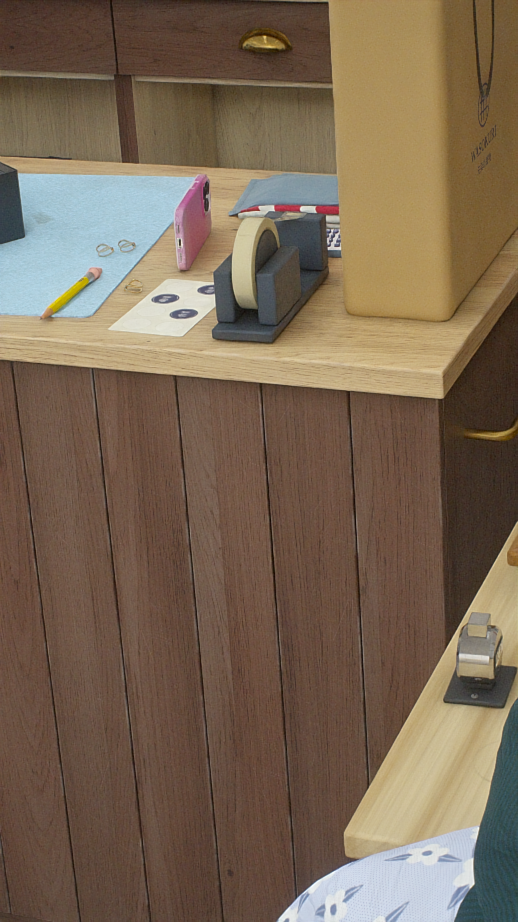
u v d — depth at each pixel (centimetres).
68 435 243.5
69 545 250.0
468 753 167.1
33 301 246.8
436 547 232.7
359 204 231.0
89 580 251.2
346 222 232.3
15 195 264.0
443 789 163.0
